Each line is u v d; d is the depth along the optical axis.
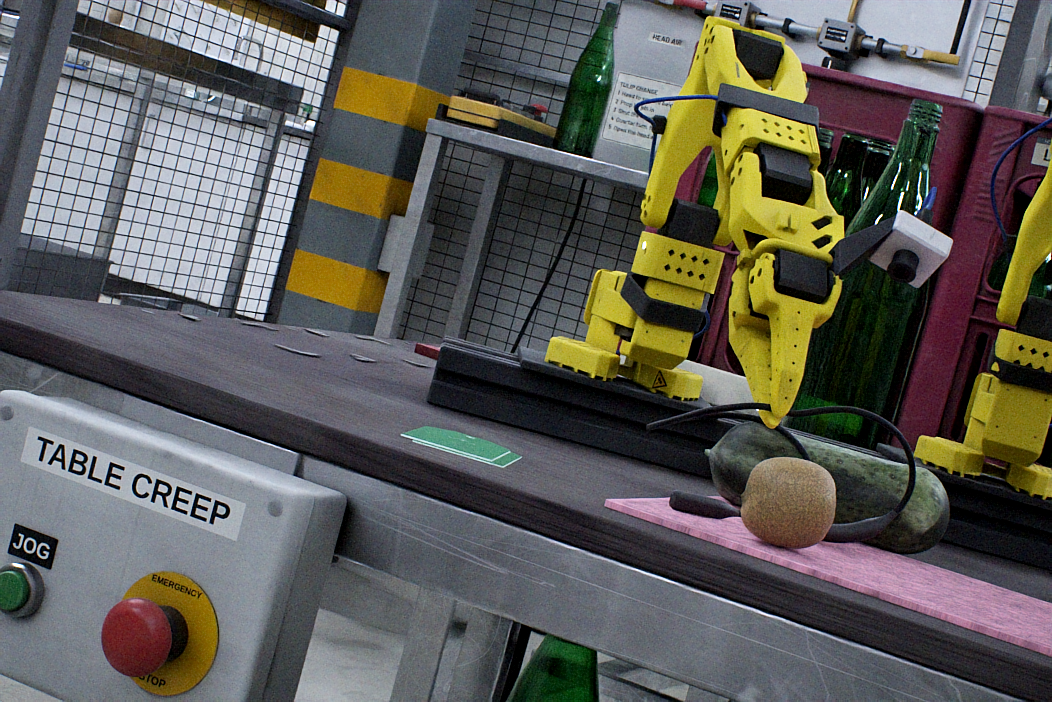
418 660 2.034
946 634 0.968
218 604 1.061
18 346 1.198
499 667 2.127
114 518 1.090
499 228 4.551
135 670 1.040
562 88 4.506
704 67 1.327
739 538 1.079
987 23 4.483
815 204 1.199
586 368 1.366
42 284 3.898
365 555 1.101
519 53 4.553
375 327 4.180
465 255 4.451
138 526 1.083
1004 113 1.948
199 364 1.238
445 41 4.339
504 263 4.542
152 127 8.649
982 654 0.960
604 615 1.043
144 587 1.078
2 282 3.744
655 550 1.030
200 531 1.067
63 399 1.162
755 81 1.335
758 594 1.007
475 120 4.112
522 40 4.552
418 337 4.620
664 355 1.348
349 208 4.321
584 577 1.049
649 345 1.342
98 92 8.772
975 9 4.051
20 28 3.647
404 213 4.380
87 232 8.759
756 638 1.010
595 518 1.044
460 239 4.590
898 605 1.017
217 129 8.516
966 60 4.053
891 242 1.179
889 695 0.981
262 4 4.396
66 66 8.938
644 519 1.079
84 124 8.794
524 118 4.195
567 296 4.476
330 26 4.565
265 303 8.378
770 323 1.143
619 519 1.054
